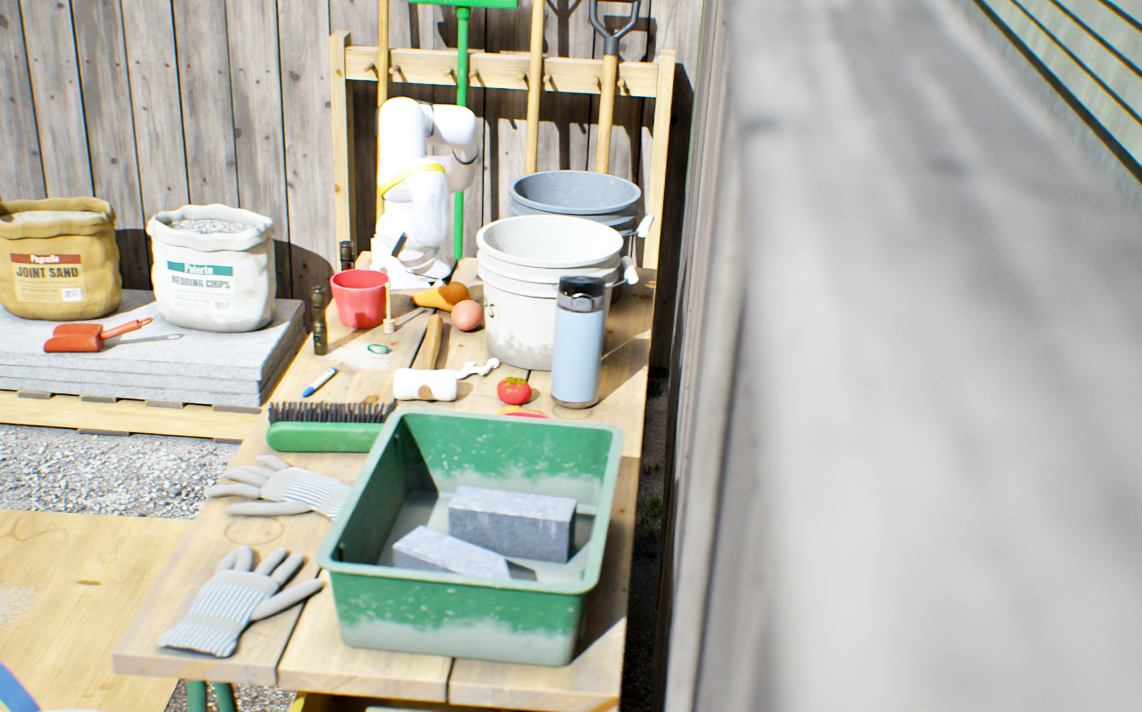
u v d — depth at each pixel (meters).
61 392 3.754
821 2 0.882
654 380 4.200
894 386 0.381
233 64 3.853
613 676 1.751
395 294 2.835
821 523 0.315
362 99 3.875
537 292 2.444
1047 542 0.311
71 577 3.182
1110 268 0.471
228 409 3.731
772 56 0.738
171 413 3.749
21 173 4.058
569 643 1.740
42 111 3.960
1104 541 0.313
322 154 3.961
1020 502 0.327
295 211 4.052
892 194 0.534
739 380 1.009
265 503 2.089
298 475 2.120
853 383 0.381
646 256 3.890
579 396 2.386
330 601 1.871
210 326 3.850
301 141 3.947
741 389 0.982
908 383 0.383
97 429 3.794
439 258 2.557
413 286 2.866
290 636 1.808
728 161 1.047
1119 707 0.260
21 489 3.534
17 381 3.749
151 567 3.231
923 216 0.512
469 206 4.006
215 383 3.710
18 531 3.344
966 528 0.315
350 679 1.738
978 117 0.643
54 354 3.712
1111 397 0.380
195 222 3.896
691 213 3.062
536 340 2.501
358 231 4.070
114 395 3.745
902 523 0.316
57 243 3.773
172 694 2.832
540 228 2.631
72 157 4.021
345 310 2.652
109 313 3.958
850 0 0.893
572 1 3.702
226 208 3.879
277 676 1.758
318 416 2.254
